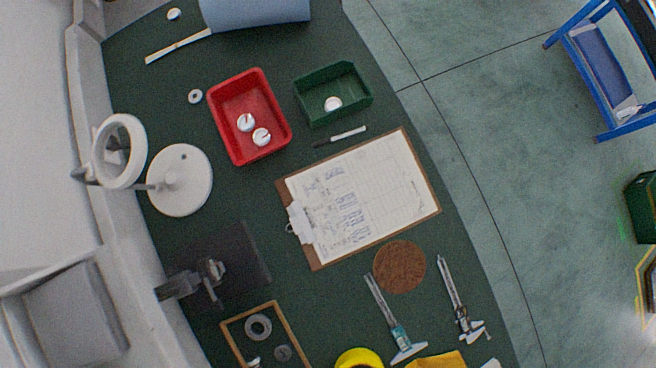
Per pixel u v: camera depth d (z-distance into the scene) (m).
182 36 0.750
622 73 1.338
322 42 0.741
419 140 0.705
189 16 0.760
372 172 0.692
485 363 0.629
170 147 0.687
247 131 0.706
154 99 0.725
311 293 0.660
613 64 1.363
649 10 0.747
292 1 0.611
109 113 0.696
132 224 0.618
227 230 0.635
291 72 0.730
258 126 0.707
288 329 0.633
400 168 0.692
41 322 0.250
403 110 0.715
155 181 0.672
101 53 0.744
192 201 0.668
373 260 0.669
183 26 0.755
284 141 0.639
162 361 0.269
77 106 0.579
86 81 0.621
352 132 0.697
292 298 0.658
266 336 0.625
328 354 0.640
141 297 0.284
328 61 0.734
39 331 0.248
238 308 0.655
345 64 0.679
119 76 0.737
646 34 0.806
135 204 0.667
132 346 0.276
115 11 0.828
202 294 0.616
